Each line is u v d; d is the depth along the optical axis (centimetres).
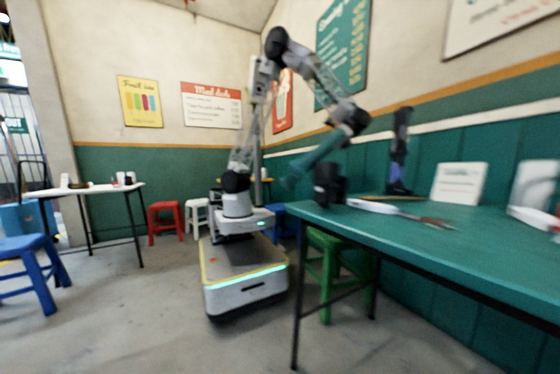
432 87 81.3
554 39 53.8
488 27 64.3
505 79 62.7
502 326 68.3
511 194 63.3
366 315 96.4
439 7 76.5
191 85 218.6
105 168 198.5
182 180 233.2
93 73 182.0
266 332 88.1
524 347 64.0
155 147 214.7
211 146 241.1
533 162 41.4
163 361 76.1
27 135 502.6
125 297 115.4
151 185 219.6
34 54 160.1
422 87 84.7
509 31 60.3
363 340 82.7
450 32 73.4
